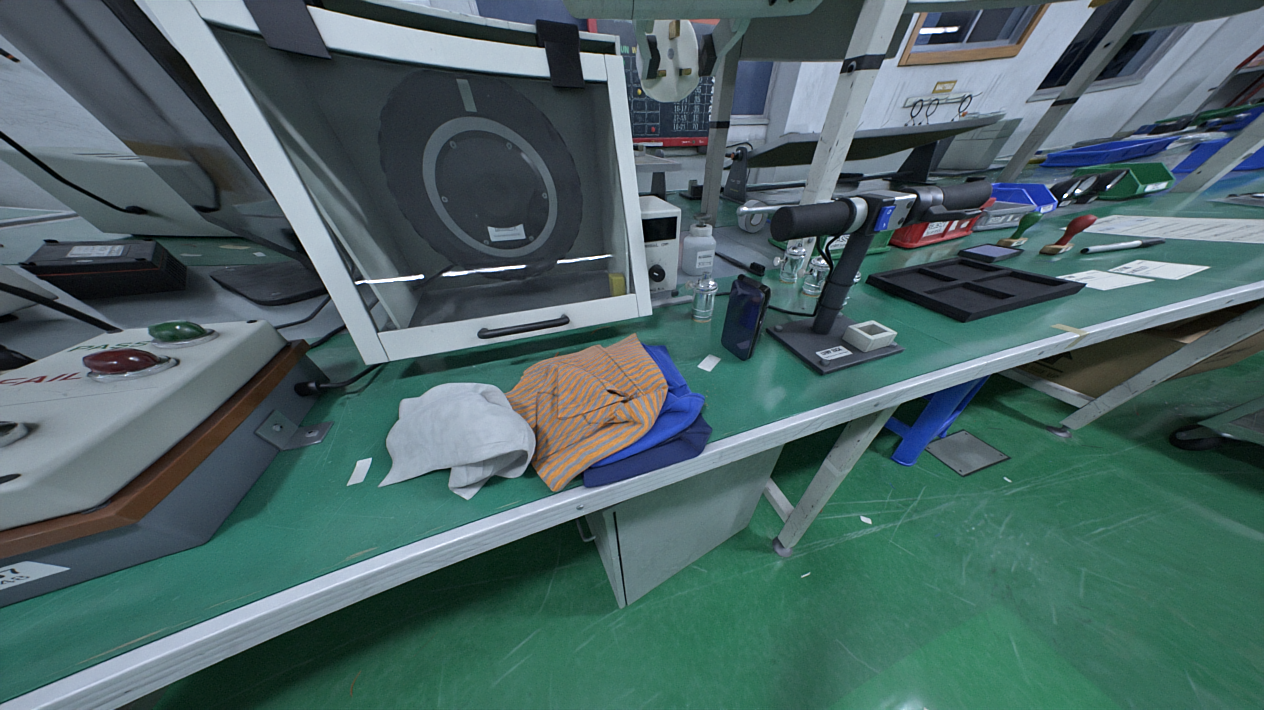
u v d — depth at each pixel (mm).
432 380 396
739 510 839
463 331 379
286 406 329
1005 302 529
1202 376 1679
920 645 831
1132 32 1142
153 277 553
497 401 295
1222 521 1134
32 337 456
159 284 558
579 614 859
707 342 469
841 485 1166
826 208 325
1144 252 724
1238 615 949
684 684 760
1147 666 851
